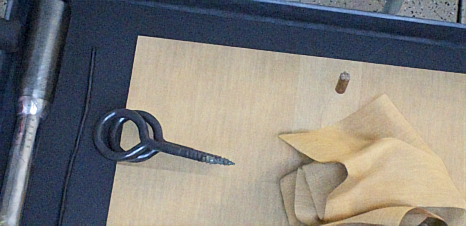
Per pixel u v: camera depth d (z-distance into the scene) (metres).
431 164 0.680
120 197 0.710
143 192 0.711
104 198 0.713
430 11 1.661
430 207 0.702
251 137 0.724
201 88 0.735
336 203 0.662
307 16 0.745
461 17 1.659
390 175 0.674
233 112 0.730
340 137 0.712
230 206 0.709
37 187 0.715
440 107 0.733
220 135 0.725
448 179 0.685
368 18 0.732
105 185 0.716
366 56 0.749
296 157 0.720
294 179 0.699
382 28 0.747
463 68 0.747
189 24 0.755
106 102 0.735
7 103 0.734
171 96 0.733
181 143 0.722
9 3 0.726
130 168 0.716
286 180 0.702
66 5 0.735
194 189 0.712
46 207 0.711
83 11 0.757
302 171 0.688
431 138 0.726
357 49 0.750
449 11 1.661
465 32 0.732
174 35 0.752
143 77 0.737
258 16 0.756
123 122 0.721
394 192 0.665
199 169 0.717
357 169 0.648
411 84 0.738
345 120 0.726
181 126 0.726
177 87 0.735
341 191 0.660
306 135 0.695
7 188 0.690
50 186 0.716
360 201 0.669
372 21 0.737
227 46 0.746
